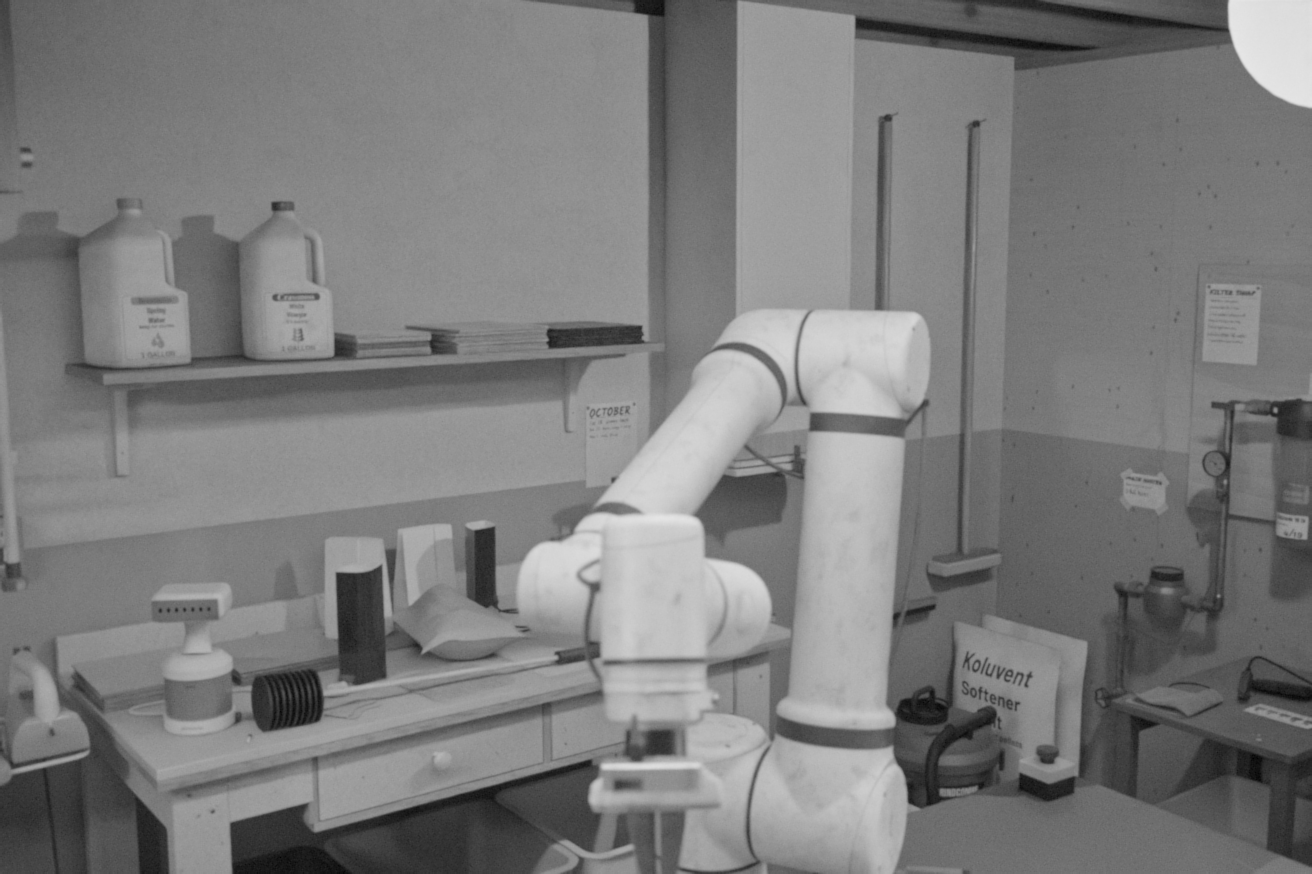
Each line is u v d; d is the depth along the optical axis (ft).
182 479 8.943
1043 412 13.276
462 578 10.148
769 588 12.098
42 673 7.292
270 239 8.438
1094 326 12.728
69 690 8.353
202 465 9.010
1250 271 11.394
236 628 9.172
